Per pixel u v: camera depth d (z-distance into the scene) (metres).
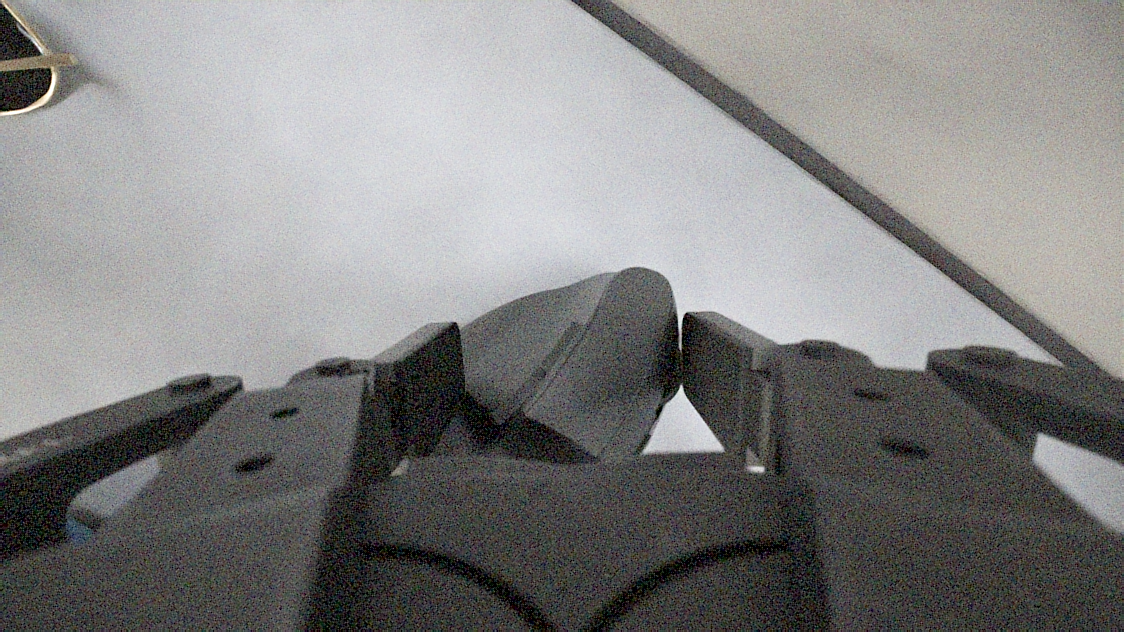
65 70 0.135
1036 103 0.088
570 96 0.138
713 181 0.142
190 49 0.134
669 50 0.145
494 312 0.135
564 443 0.079
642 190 0.142
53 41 0.134
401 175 0.140
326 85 0.136
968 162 0.112
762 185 0.142
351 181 0.140
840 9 0.096
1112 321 0.132
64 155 0.138
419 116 0.138
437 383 0.088
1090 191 0.098
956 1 0.080
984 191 0.118
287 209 0.141
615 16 0.146
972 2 0.079
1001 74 0.087
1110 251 0.109
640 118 0.139
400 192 0.141
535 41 0.135
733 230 0.144
